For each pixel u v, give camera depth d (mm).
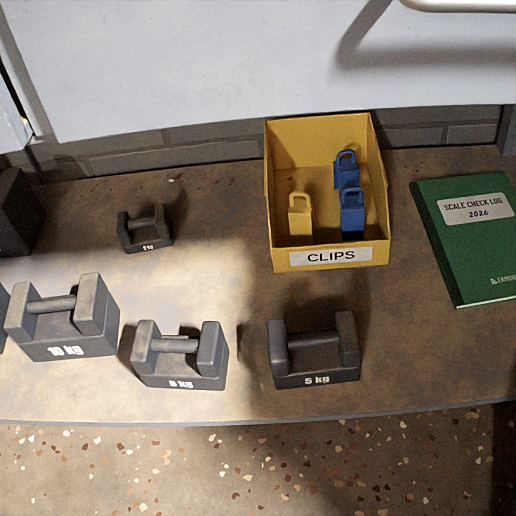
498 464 833
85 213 1081
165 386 795
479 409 905
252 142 1142
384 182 858
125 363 842
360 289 887
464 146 1092
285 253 887
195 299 910
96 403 799
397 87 319
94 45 291
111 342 833
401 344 812
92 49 293
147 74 309
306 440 911
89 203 1100
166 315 895
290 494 850
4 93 323
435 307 847
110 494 874
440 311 841
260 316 874
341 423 924
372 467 864
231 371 815
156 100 325
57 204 1112
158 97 323
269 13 280
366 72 311
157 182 1116
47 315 836
